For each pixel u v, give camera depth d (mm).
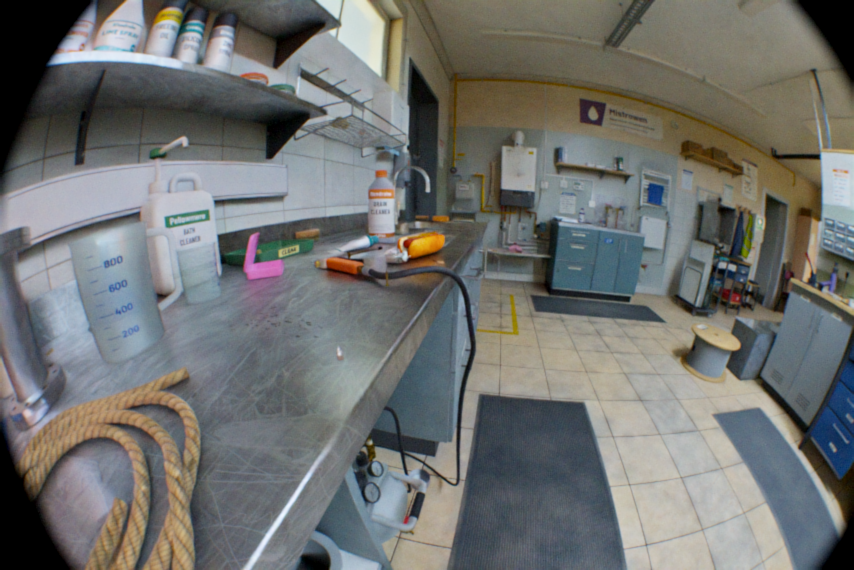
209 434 115
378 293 369
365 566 308
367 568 305
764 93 916
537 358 1832
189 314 272
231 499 82
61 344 120
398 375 238
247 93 386
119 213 252
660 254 3128
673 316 2556
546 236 3418
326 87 826
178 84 234
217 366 180
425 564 609
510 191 3041
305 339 238
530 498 844
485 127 3088
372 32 1195
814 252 1803
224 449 108
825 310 550
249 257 442
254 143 602
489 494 875
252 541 67
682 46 1127
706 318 2486
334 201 1085
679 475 785
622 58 1767
